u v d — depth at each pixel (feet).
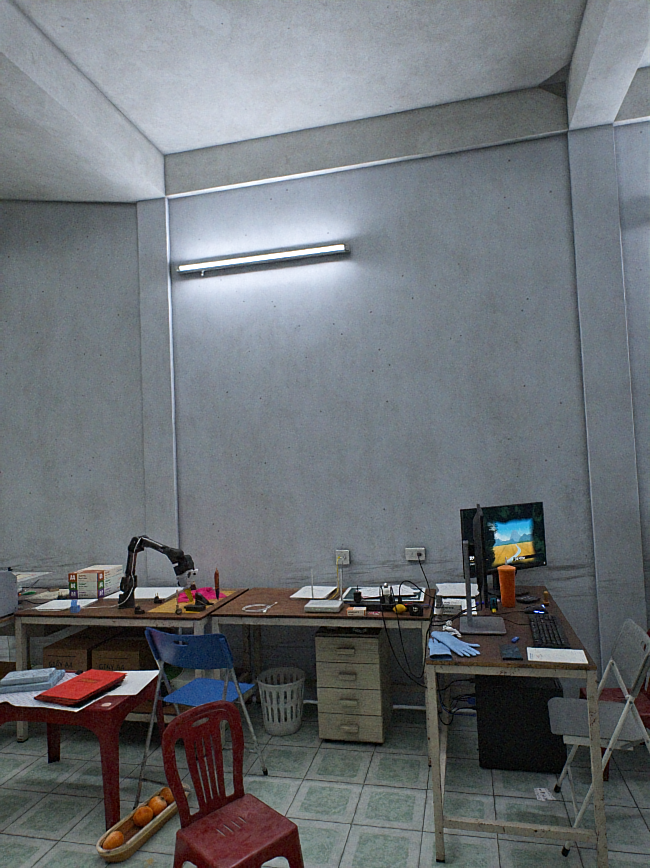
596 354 10.808
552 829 6.723
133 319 13.254
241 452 12.525
